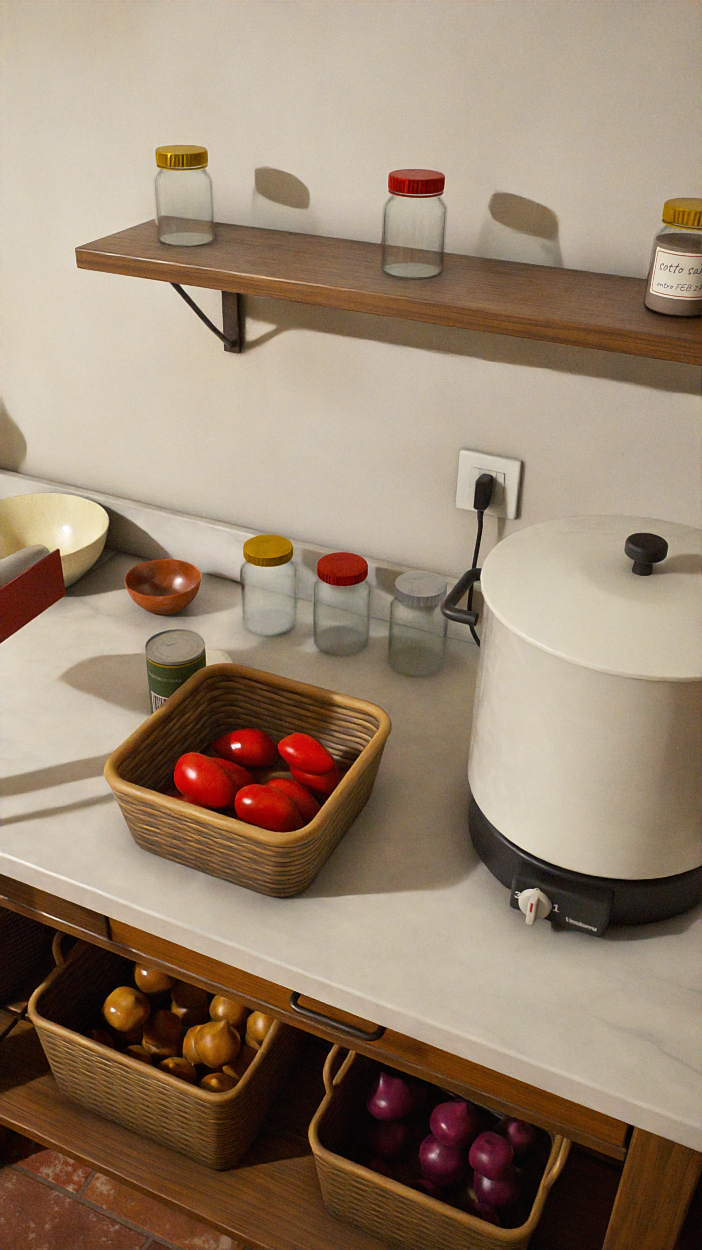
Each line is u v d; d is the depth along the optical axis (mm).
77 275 1599
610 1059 1019
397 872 1213
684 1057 1022
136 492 1754
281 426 1576
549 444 1416
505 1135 1631
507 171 1274
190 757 1225
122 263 1319
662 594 1046
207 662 1517
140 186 1485
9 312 1685
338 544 1635
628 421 1357
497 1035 1039
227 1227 1587
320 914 1161
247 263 1288
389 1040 1197
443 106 1269
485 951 1123
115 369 1653
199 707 1342
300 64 1315
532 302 1177
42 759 1363
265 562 1538
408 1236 1521
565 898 1118
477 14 1206
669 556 1108
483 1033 1041
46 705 1455
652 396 1330
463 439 1464
